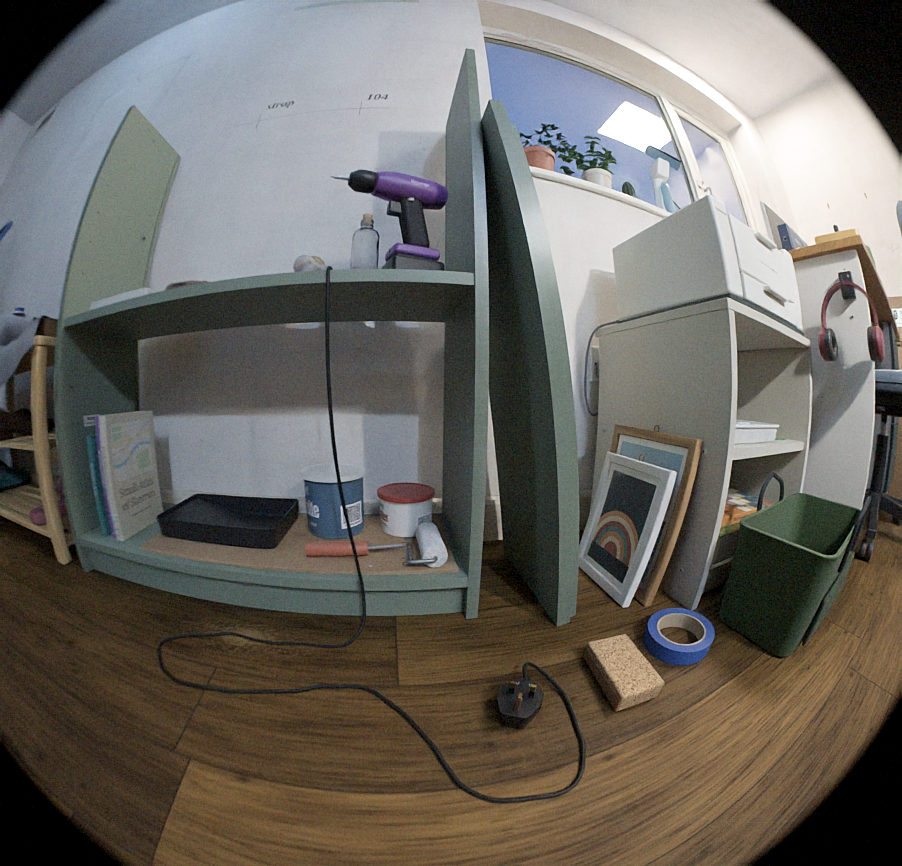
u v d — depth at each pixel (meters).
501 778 0.189
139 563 0.411
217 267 0.633
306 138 0.618
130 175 0.388
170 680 0.241
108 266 0.427
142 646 0.274
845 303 0.291
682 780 0.123
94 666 0.191
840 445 0.348
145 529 0.486
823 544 0.317
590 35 0.668
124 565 0.406
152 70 0.427
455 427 0.574
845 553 0.185
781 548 0.260
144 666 0.242
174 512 0.515
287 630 0.406
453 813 0.151
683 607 0.411
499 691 0.289
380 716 0.273
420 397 0.727
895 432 0.358
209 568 0.413
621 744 0.199
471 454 0.454
